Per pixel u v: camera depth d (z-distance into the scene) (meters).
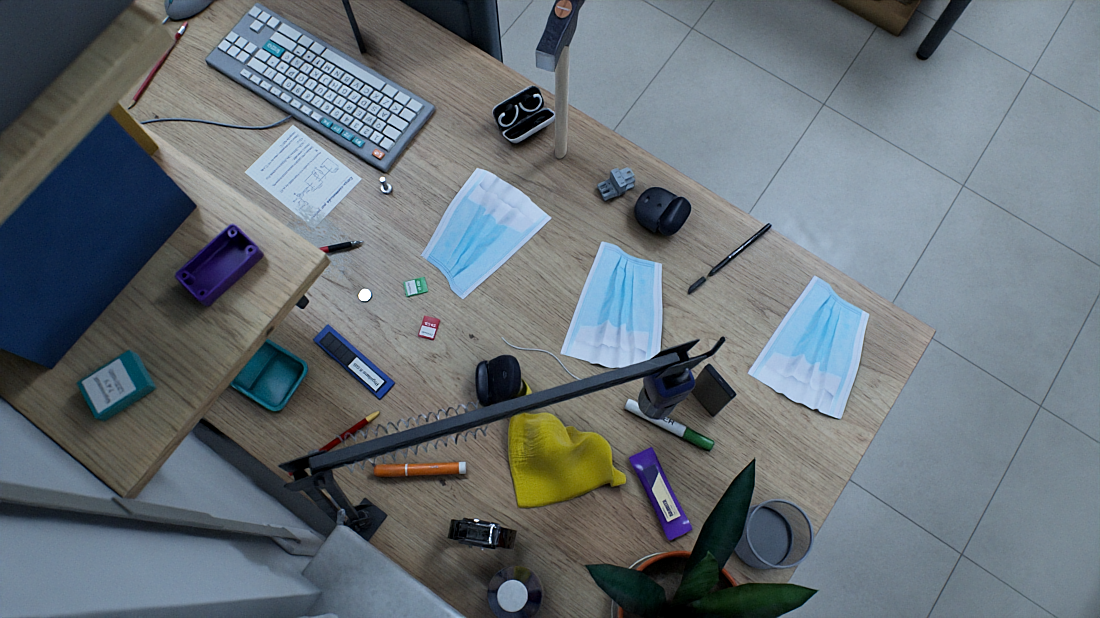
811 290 1.192
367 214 1.236
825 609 1.757
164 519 0.588
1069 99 2.123
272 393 1.154
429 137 1.274
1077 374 1.904
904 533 1.802
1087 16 2.199
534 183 1.249
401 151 1.261
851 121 2.109
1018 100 2.123
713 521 0.882
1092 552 1.785
